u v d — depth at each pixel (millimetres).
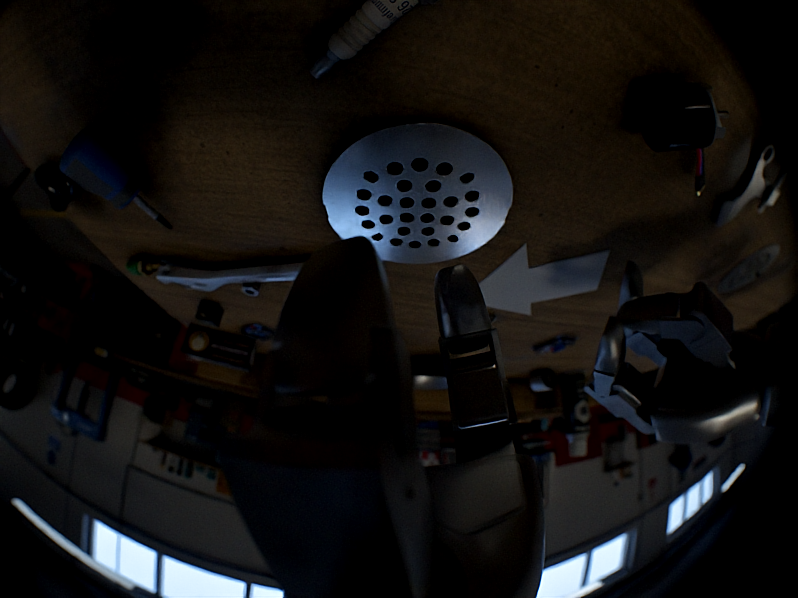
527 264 185
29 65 57
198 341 430
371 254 59
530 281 204
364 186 136
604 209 125
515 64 75
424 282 228
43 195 1296
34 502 1212
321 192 153
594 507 1883
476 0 58
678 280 162
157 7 59
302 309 54
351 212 154
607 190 113
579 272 182
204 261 238
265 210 171
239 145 127
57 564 825
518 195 133
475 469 70
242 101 104
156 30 68
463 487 64
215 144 126
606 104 75
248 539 1726
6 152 863
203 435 2075
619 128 81
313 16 71
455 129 101
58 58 63
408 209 147
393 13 61
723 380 58
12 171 1026
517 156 113
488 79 84
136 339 2099
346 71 91
